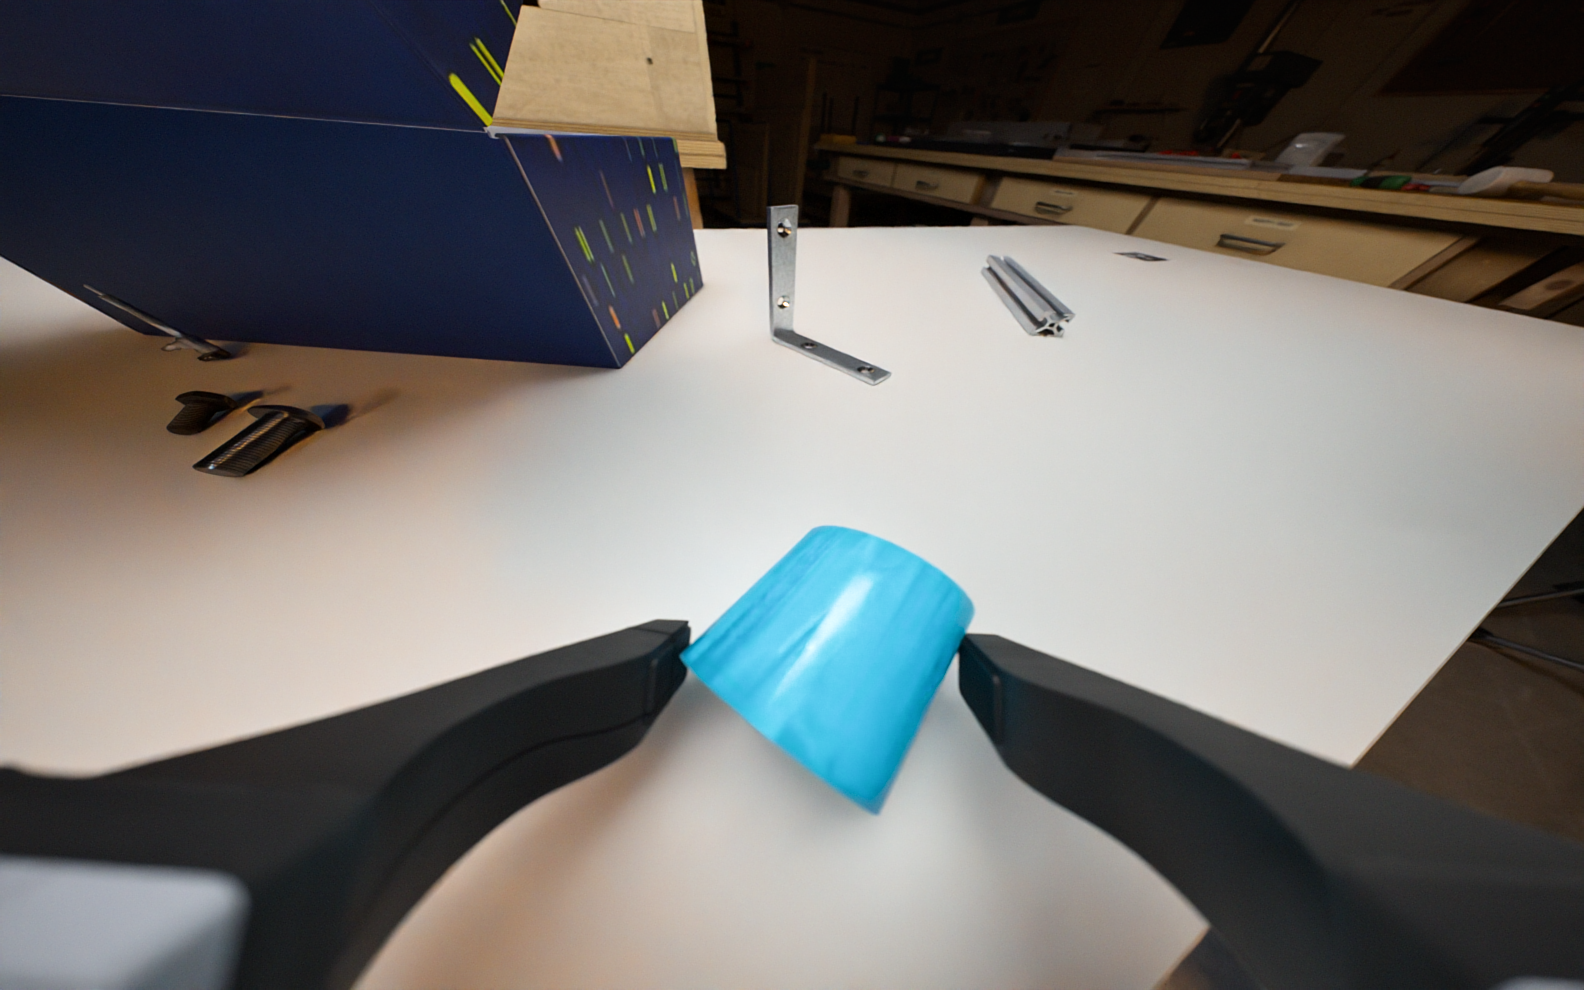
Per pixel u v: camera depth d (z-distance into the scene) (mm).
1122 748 52
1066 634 117
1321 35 2484
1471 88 2134
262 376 199
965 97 4647
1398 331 378
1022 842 81
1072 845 81
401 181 145
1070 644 115
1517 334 394
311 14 100
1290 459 197
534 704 55
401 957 66
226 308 204
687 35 477
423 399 192
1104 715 54
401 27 101
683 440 179
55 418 165
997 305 366
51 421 164
